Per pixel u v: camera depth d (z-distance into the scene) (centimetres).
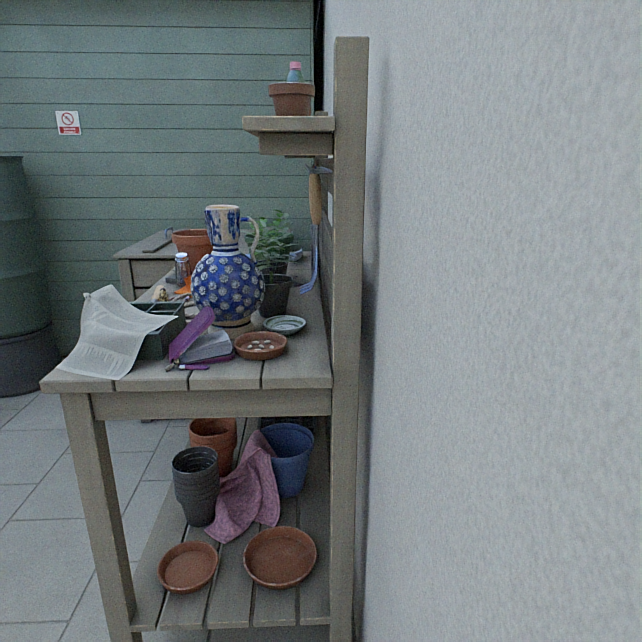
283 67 251.6
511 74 28.9
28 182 264.7
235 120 259.0
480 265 34.3
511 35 28.8
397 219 64.1
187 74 250.7
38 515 168.2
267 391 86.9
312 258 154.1
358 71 69.1
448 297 42.0
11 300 238.9
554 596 24.6
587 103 21.3
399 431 64.6
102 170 264.5
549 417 24.9
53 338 271.4
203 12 241.6
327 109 231.1
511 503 29.7
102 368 84.1
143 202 271.3
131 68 248.5
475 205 35.2
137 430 221.2
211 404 87.2
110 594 100.0
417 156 52.6
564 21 23.0
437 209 45.1
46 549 153.6
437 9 44.2
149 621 104.3
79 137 258.3
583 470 21.9
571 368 22.8
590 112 21.0
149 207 272.3
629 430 18.8
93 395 85.5
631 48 18.4
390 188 68.9
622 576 19.3
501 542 31.3
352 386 86.2
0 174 225.4
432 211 46.8
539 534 26.1
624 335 19.0
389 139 69.2
